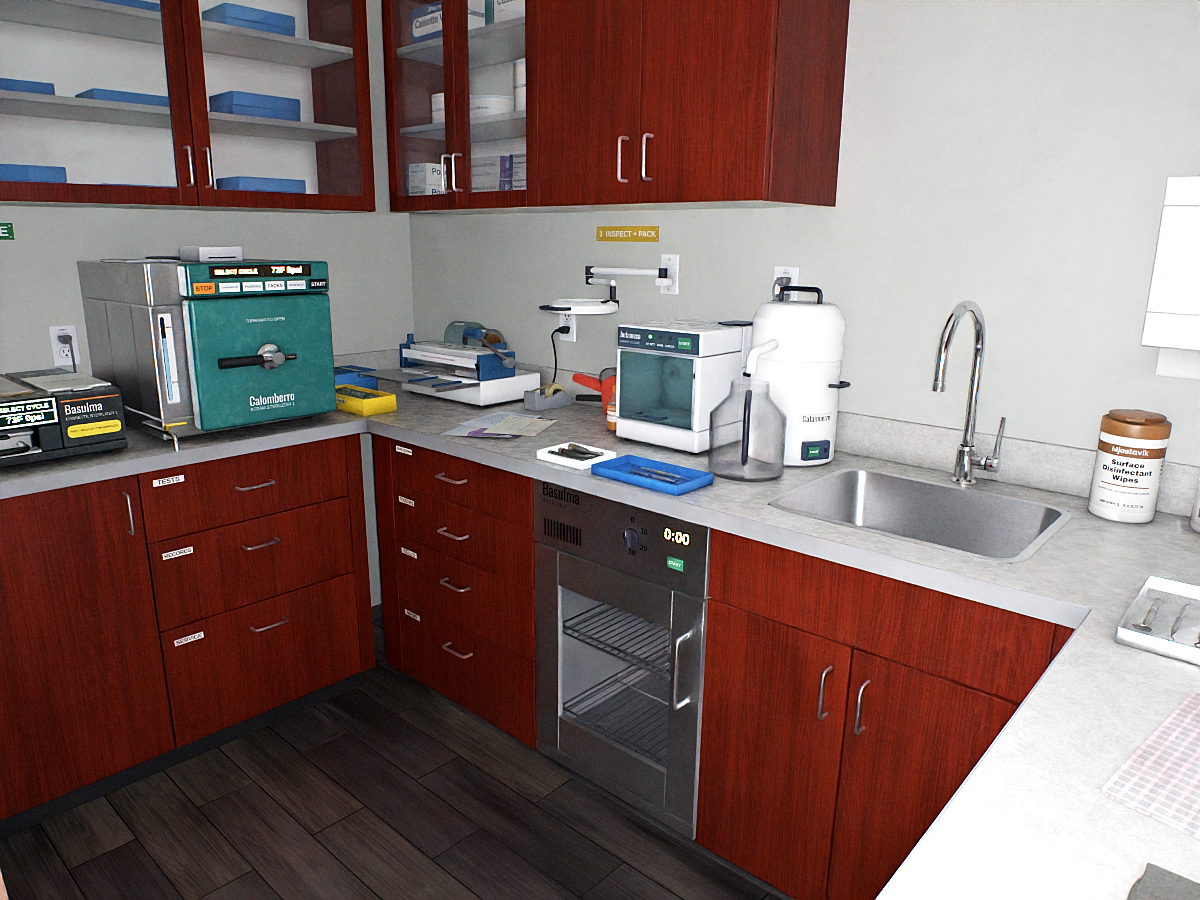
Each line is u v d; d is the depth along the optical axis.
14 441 1.806
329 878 1.858
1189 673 0.985
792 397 1.863
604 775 2.014
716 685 1.720
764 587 1.594
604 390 2.438
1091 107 1.569
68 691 1.934
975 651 1.335
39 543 1.834
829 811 1.584
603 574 1.888
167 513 2.038
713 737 1.752
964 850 0.694
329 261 2.867
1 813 1.866
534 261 2.672
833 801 1.574
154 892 1.803
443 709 2.550
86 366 2.356
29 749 1.890
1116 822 0.726
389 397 2.458
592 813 2.088
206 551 2.129
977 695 1.345
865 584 1.448
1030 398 1.742
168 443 2.066
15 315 2.203
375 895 1.811
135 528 1.986
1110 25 1.523
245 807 2.089
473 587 2.238
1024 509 1.653
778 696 1.618
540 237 2.634
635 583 1.825
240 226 2.615
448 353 2.635
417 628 2.469
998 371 1.776
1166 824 0.723
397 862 1.911
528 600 2.089
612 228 2.426
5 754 1.853
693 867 1.907
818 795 1.595
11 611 1.815
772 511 1.585
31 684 1.870
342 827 2.024
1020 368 1.745
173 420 2.048
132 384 2.123
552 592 2.020
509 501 2.069
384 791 2.162
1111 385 1.634
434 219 2.977
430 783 2.197
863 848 1.547
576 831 2.025
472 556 2.216
